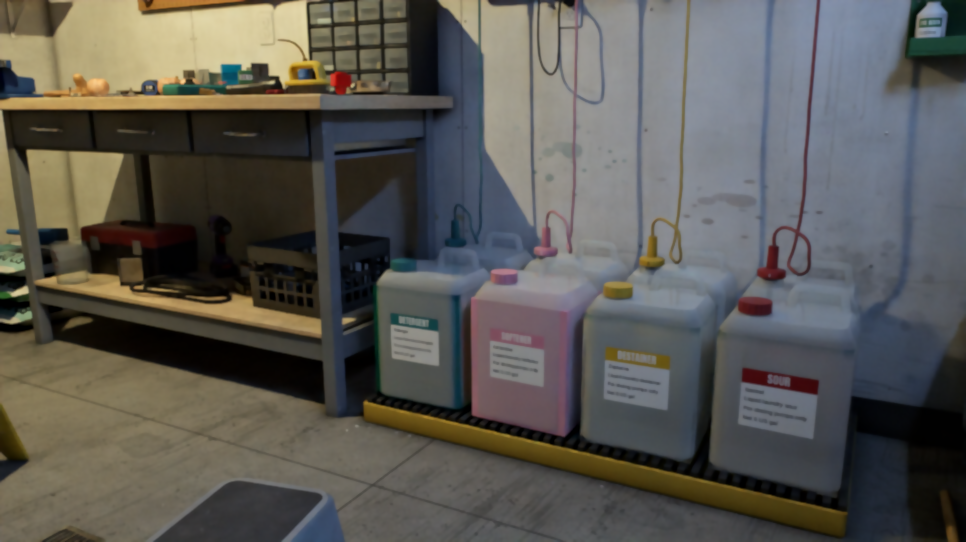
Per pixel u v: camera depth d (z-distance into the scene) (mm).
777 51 1900
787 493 1662
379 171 2579
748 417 1572
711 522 1562
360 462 1830
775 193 1971
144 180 3054
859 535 1513
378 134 2139
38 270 2703
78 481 1742
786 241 1982
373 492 1688
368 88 2108
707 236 2080
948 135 1759
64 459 1851
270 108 1904
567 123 2212
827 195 1911
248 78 2154
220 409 2152
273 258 2242
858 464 1810
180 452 1886
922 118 1778
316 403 2193
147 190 3072
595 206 2222
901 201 1834
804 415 1513
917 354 1885
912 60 1764
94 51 3174
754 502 1572
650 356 1650
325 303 2025
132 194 3243
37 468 1806
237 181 2920
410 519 1577
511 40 2245
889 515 1586
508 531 1532
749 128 1970
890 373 1924
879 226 1868
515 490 1694
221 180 2961
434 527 1547
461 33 2320
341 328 2064
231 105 1967
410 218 2556
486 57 2296
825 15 1832
